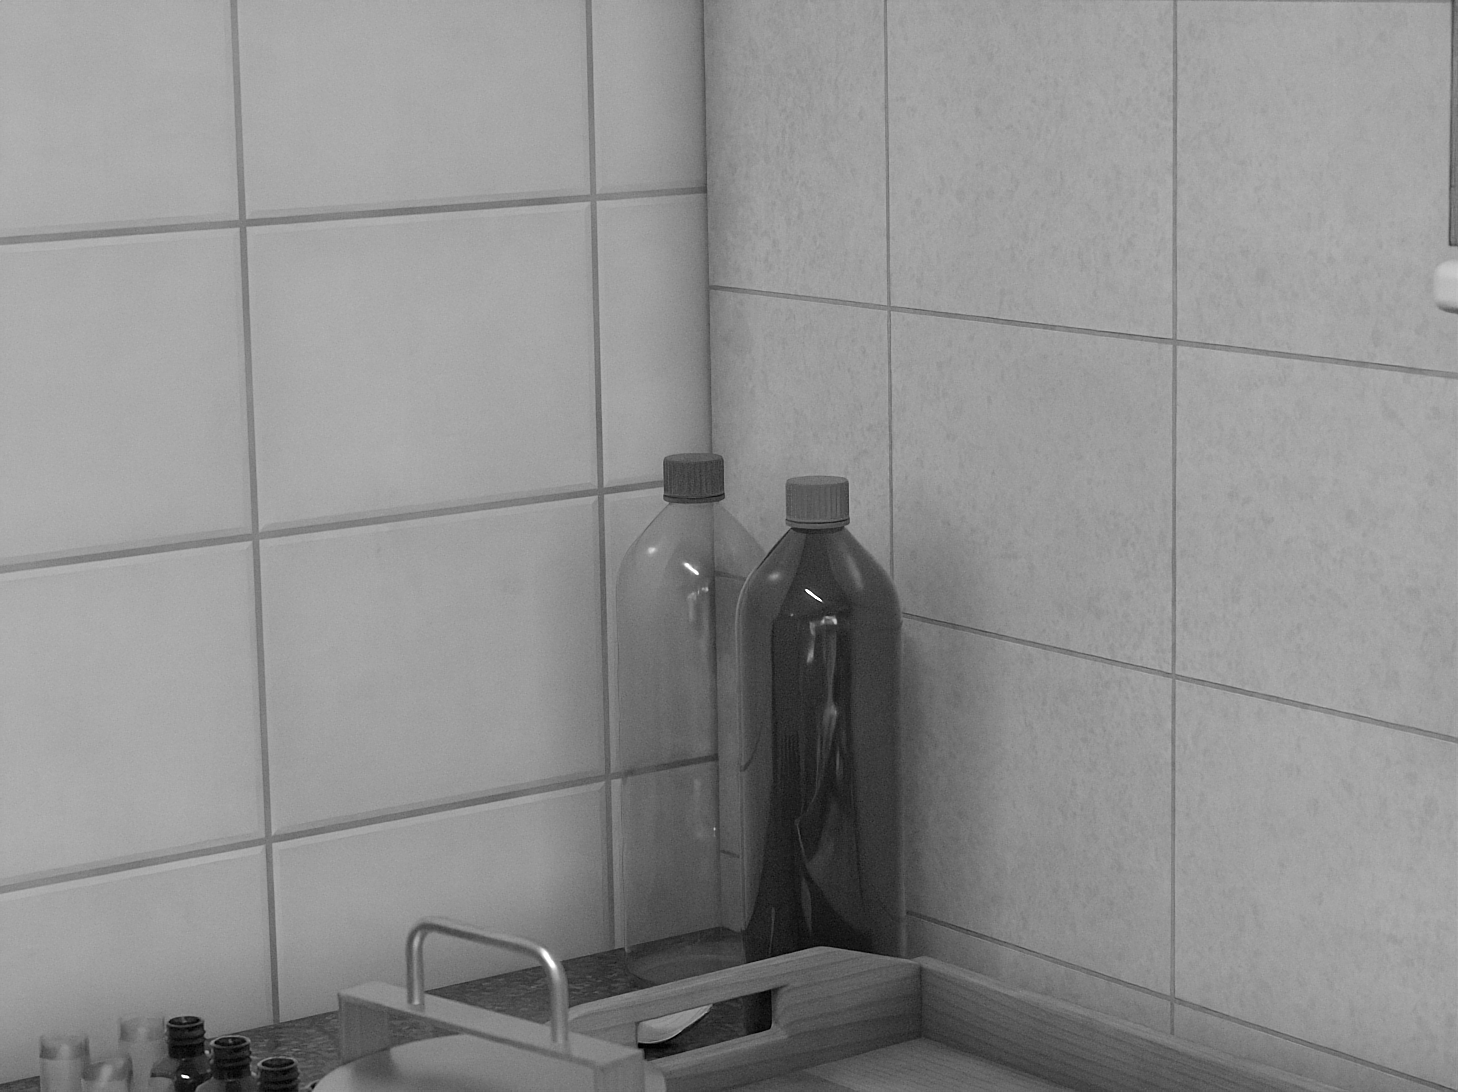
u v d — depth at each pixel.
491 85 1.753
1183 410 1.565
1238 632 1.553
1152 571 1.594
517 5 1.756
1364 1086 1.523
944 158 1.677
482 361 1.770
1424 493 1.455
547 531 1.807
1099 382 1.608
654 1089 1.210
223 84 1.666
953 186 1.674
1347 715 1.506
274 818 1.733
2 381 1.619
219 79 1.664
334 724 1.747
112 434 1.655
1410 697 1.475
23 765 1.650
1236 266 1.528
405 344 1.743
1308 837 1.533
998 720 1.693
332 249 1.712
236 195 1.677
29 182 1.614
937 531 1.714
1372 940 1.509
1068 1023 1.589
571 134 1.784
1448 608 1.452
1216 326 1.542
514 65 1.759
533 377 1.790
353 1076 1.217
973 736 1.710
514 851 1.820
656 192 1.820
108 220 1.640
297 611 1.726
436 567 1.770
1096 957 1.656
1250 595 1.545
